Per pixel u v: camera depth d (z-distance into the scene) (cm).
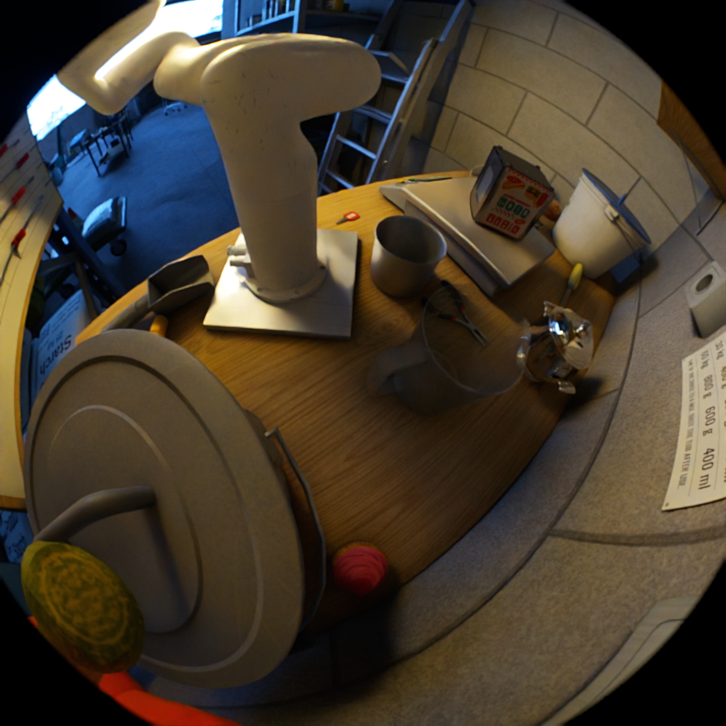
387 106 92.1
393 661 11.5
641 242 30.7
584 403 31.2
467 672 7.0
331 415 31.0
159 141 242.2
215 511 8.8
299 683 10.6
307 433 29.9
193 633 5.8
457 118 72.4
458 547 25.4
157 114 370.8
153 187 178.6
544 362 30.3
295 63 9.2
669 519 5.2
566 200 61.2
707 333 8.6
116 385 10.0
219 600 7.1
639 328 28.5
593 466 18.7
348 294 36.0
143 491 7.8
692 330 12.3
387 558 25.1
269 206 21.1
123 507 6.2
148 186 179.9
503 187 29.1
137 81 8.8
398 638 14.6
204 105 10.7
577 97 27.2
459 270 42.7
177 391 10.4
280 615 7.1
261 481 9.5
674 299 19.5
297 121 14.5
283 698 8.0
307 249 29.5
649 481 9.8
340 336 33.7
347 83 13.2
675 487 6.3
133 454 8.9
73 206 173.5
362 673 10.9
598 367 35.6
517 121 54.1
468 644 9.9
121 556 6.5
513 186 28.2
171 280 33.5
